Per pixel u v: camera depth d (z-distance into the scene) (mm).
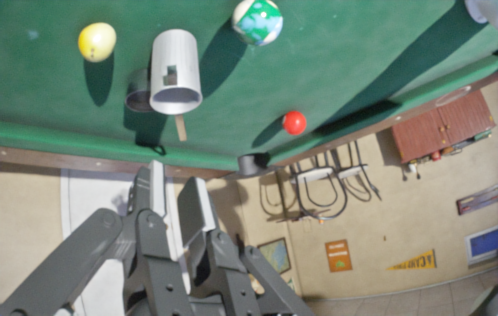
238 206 2518
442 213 1944
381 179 2425
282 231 2964
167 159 590
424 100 539
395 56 402
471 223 1719
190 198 127
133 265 83
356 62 410
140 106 352
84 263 53
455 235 1811
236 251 113
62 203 1184
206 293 87
